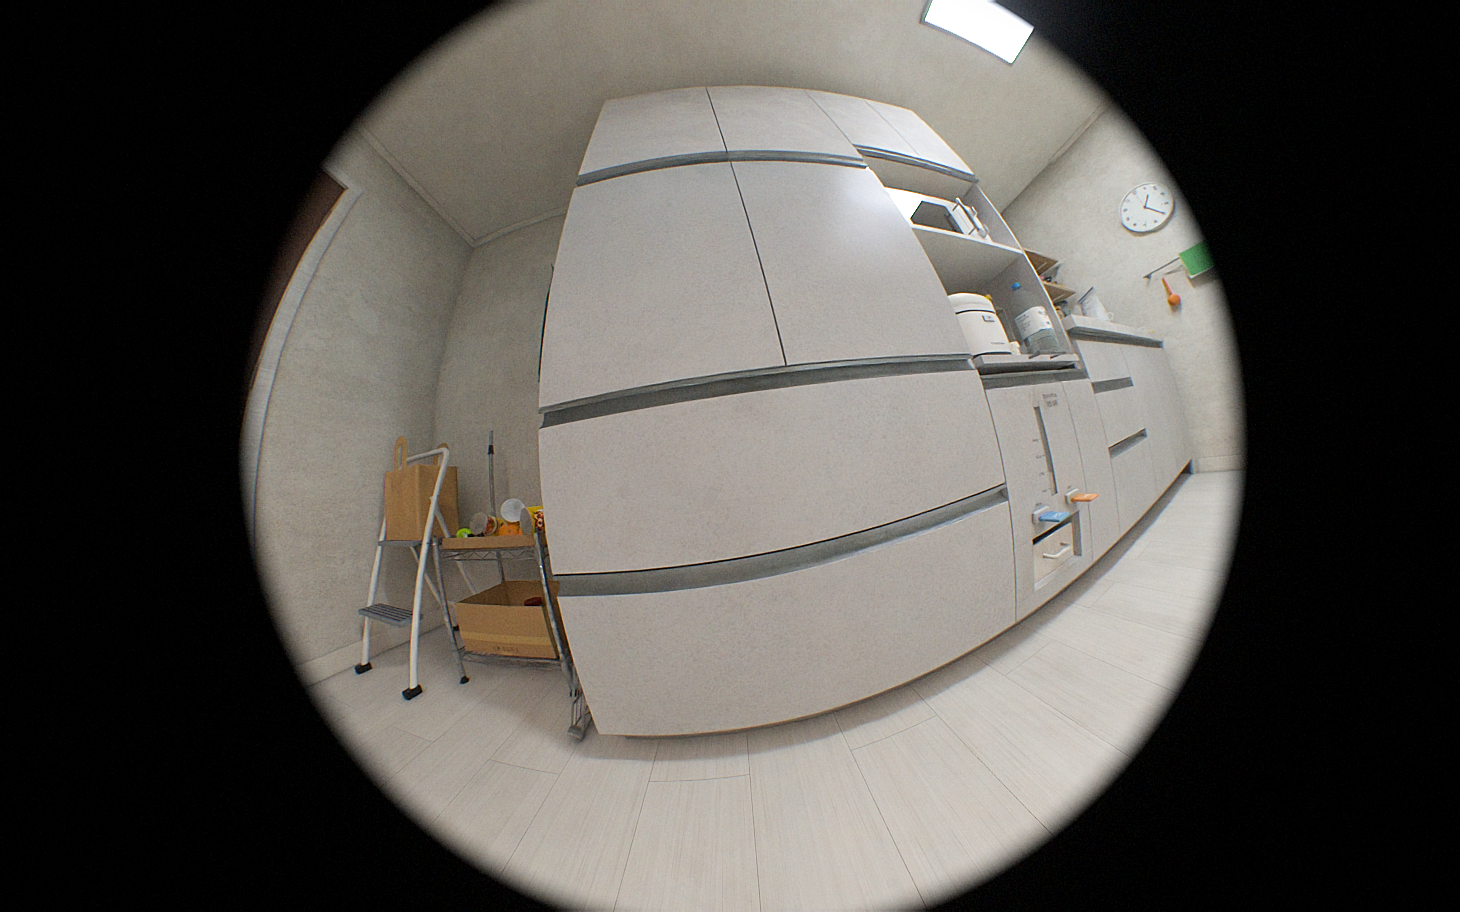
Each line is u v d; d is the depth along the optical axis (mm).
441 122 458
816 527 387
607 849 150
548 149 805
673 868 136
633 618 349
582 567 358
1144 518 499
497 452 932
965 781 178
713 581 372
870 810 187
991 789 150
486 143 644
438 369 968
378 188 456
